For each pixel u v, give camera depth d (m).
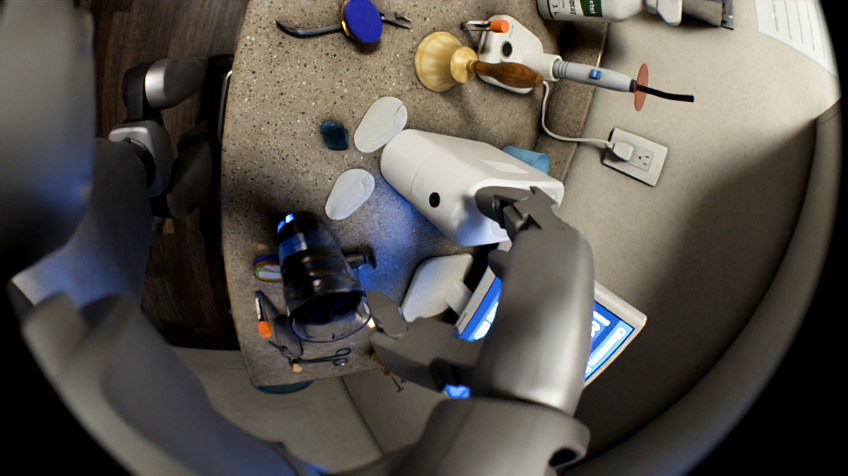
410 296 0.480
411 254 0.455
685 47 0.280
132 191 0.205
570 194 0.474
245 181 0.276
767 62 0.125
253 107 0.258
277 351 0.380
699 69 0.260
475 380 0.062
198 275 1.078
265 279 0.305
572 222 0.459
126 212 0.178
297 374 0.431
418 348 0.093
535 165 0.470
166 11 0.692
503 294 0.085
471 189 0.236
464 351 0.085
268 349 0.368
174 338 1.009
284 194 0.306
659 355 0.224
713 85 0.238
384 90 0.330
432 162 0.284
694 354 0.161
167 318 0.998
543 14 0.414
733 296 0.142
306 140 0.300
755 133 0.163
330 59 0.284
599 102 0.439
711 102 0.243
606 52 0.425
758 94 0.153
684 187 0.281
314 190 0.325
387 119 0.341
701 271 0.218
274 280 0.313
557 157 0.489
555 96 0.504
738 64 0.186
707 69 0.246
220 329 1.226
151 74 0.311
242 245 0.295
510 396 0.051
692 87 0.275
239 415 0.765
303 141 0.299
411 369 0.091
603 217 0.406
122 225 0.162
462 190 0.240
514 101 0.458
